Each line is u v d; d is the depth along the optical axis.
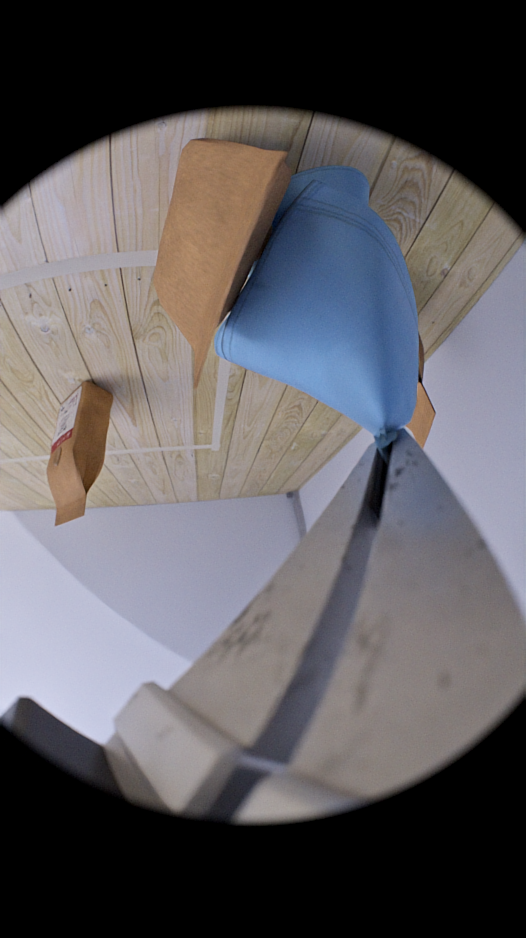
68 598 0.610
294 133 0.084
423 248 0.167
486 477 0.248
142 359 0.270
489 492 0.243
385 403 0.065
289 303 0.085
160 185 0.112
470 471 0.272
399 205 0.131
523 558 0.189
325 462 0.661
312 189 0.073
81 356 0.242
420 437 0.186
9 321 0.170
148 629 0.627
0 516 0.647
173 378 0.309
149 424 0.391
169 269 0.089
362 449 0.514
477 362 0.241
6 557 0.602
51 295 0.166
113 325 0.219
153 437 0.429
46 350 0.219
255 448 0.527
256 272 0.096
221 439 0.473
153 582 0.688
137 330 0.232
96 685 0.517
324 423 0.471
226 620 0.680
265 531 0.815
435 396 0.320
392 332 0.065
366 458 0.068
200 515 0.799
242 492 0.795
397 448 0.059
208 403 0.368
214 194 0.054
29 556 0.627
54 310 0.181
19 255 0.120
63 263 0.144
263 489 0.798
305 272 0.078
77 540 0.688
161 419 0.385
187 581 0.708
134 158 0.088
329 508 0.058
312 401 0.400
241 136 0.086
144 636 0.616
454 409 0.290
